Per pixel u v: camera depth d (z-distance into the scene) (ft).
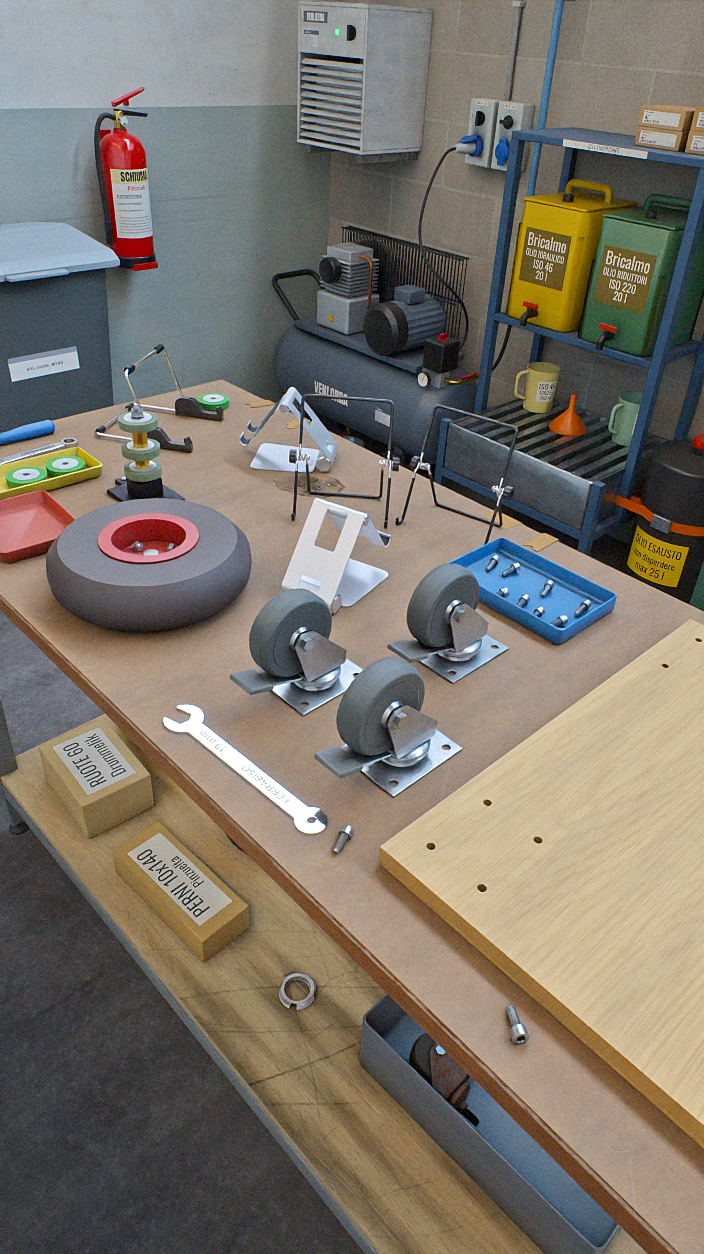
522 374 10.200
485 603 3.726
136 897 4.989
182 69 9.326
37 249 7.520
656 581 8.543
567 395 9.852
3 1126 4.497
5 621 8.105
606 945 2.285
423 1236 3.682
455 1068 4.087
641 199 8.423
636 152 7.227
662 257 7.431
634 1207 1.852
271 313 11.612
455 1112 3.727
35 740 6.828
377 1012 4.151
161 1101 4.637
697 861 2.535
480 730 3.071
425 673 3.323
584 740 2.941
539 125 8.628
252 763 2.862
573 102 8.565
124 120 8.731
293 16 9.939
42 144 8.688
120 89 8.973
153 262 9.454
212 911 4.709
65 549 3.483
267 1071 4.213
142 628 3.358
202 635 3.448
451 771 2.894
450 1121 3.788
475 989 2.246
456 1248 3.653
